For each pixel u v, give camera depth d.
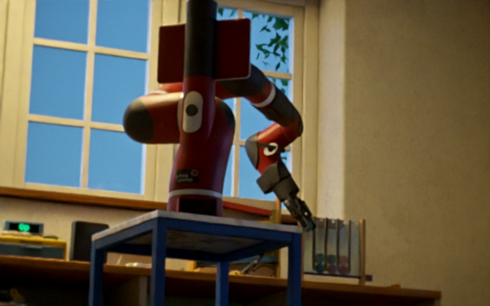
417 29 4.972
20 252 3.899
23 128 4.576
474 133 4.970
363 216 4.729
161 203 4.434
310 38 5.038
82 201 4.337
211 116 3.454
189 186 3.375
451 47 5.010
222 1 4.956
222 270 3.636
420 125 4.891
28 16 4.665
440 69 4.973
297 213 4.175
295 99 4.983
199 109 3.441
